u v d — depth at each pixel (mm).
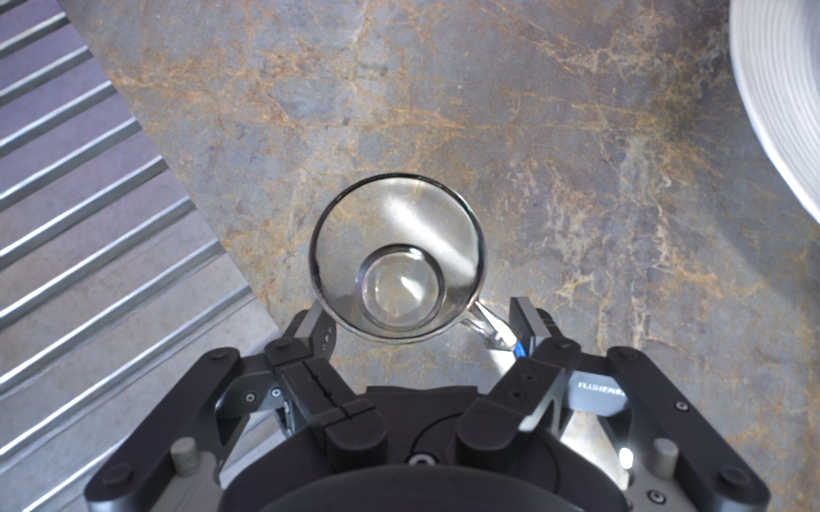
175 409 111
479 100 267
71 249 241
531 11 285
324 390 109
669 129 264
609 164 257
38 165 253
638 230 247
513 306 175
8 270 237
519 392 107
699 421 104
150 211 247
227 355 135
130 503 87
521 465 93
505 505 54
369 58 274
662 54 278
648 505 91
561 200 251
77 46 275
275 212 246
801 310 237
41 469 212
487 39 279
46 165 253
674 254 244
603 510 82
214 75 268
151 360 238
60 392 221
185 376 124
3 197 249
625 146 261
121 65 269
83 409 231
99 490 87
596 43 279
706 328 233
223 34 276
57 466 212
